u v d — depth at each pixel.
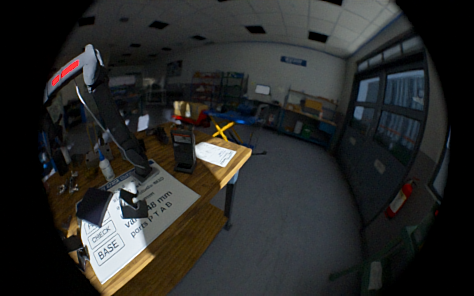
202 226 0.756
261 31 2.535
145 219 0.200
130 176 0.302
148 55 4.304
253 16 1.790
